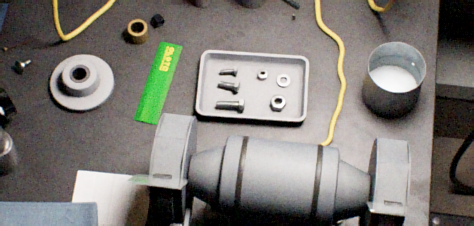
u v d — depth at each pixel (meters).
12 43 1.801
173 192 1.477
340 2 1.841
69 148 1.708
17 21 1.822
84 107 1.729
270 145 1.503
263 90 1.757
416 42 1.803
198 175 1.504
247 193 1.471
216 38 1.806
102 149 1.707
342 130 1.724
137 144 1.711
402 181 1.447
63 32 1.812
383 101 1.688
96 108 1.740
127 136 1.718
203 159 1.512
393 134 1.720
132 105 1.745
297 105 1.744
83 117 1.734
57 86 1.747
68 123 1.729
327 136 1.718
